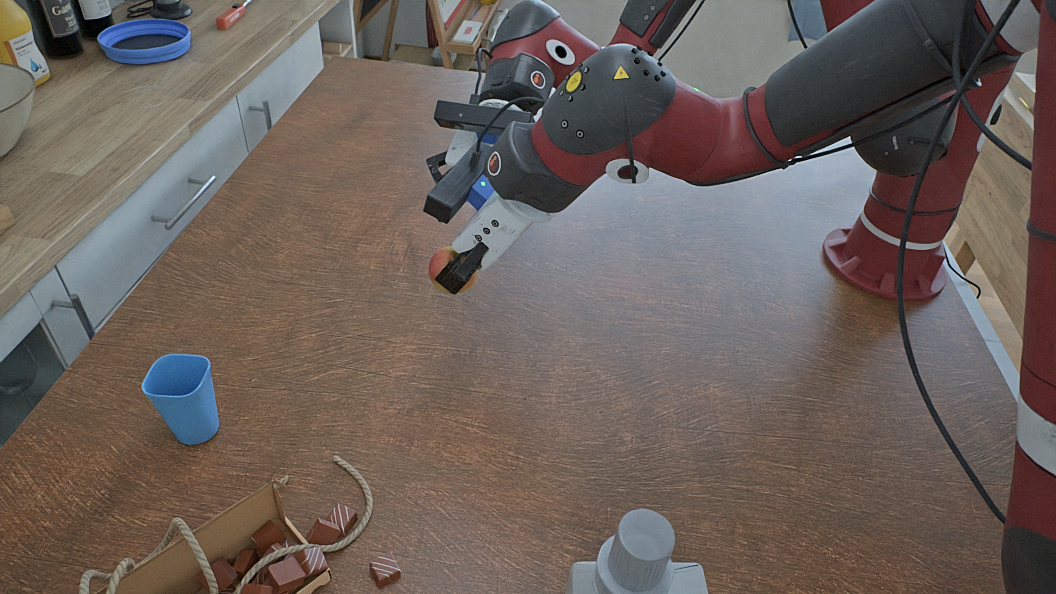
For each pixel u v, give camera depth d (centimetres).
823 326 107.7
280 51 157.3
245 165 128.8
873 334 107.2
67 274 101.9
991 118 99.7
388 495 79.3
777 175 142.1
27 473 77.3
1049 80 32.7
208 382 78.7
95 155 115.1
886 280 114.4
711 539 78.4
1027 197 181.3
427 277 108.8
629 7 98.6
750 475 85.4
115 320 96.3
